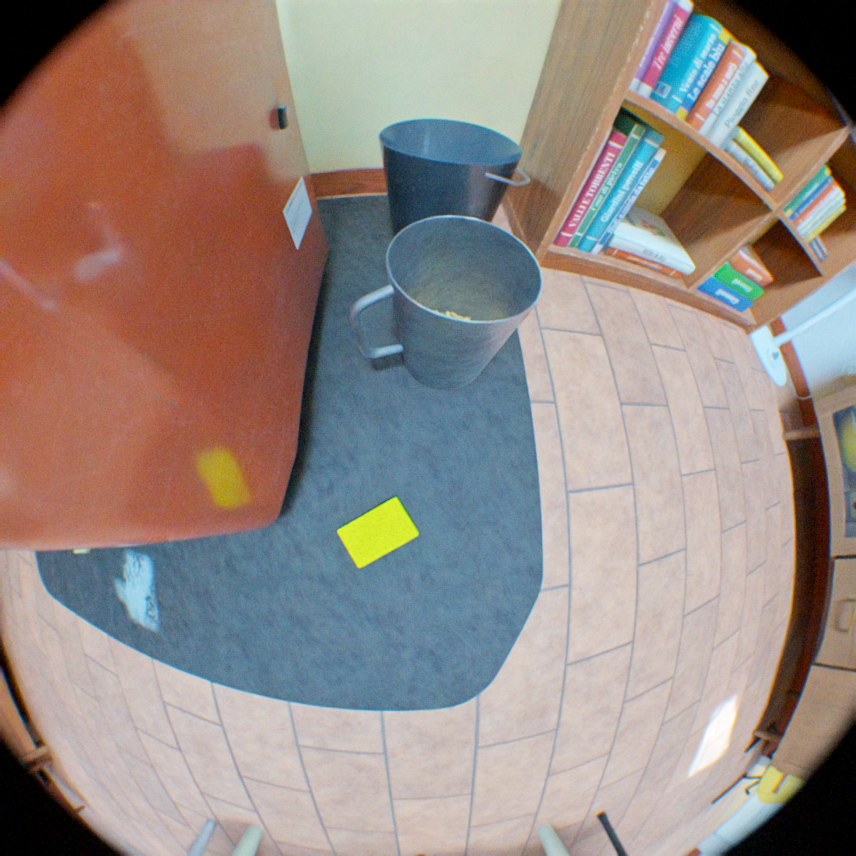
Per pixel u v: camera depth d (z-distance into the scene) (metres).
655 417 0.447
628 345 0.488
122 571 0.300
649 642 0.324
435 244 0.308
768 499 0.412
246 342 0.206
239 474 0.212
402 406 0.417
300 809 0.187
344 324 0.451
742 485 0.419
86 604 0.258
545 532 0.380
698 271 0.443
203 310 0.145
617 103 0.160
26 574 0.223
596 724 0.276
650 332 0.506
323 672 0.300
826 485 0.370
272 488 0.279
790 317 0.523
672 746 0.225
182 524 0.146
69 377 0.059
